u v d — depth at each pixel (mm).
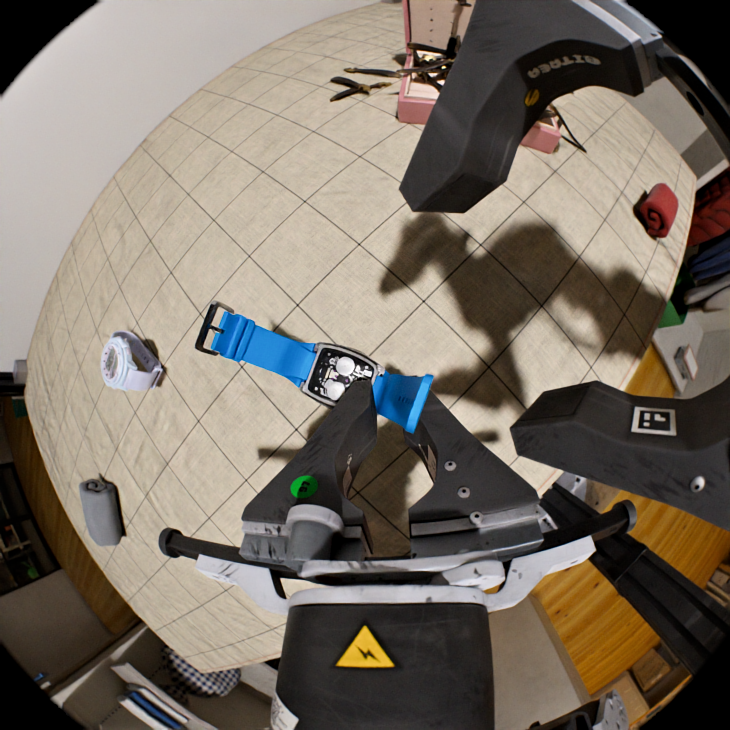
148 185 267
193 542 83
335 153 230
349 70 227
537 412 70
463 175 58
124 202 274
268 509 87
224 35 190
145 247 259
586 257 197
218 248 243
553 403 69
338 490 91
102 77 110
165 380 248
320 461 104
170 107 264
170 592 250
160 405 249
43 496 1455
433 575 56
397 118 223
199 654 247
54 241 261
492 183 66
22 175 113
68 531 1370
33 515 1564
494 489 80
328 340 226
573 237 199
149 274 256
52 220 230
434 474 109
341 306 225
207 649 244
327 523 72
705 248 402
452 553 68
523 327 206
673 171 164
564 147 198
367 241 224
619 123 180
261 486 232
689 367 696
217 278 242
